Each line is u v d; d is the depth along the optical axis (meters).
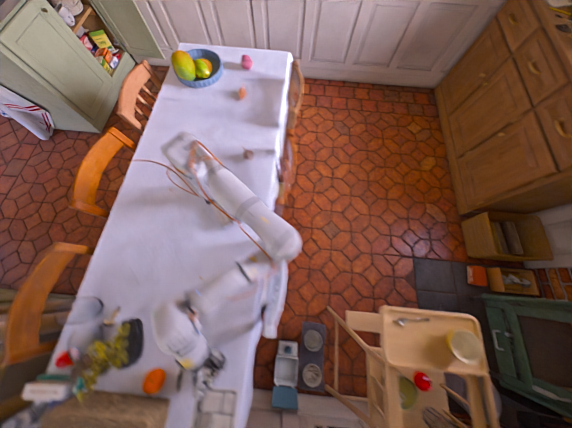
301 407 1.180
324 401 1.252
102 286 0.795
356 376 1.349
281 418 1.085
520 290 1.523
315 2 1.638
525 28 1.341
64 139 1.932
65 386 0.637
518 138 1.316
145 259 0.832
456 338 0.756
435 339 0.761
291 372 1.342
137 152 1.001
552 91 1.163
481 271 1.515
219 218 0.853
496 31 1.537
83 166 0.853
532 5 1.319
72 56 1.633
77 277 1.525
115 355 0.620
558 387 0.977
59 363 0.668
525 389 1.120
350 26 1.773
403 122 2.065
